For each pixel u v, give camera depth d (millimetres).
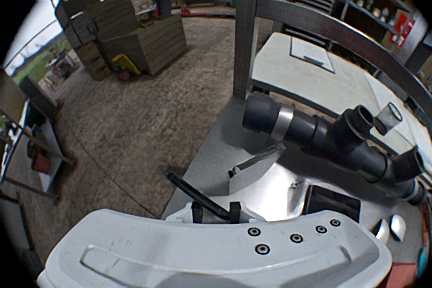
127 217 74
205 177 276
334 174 268
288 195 254
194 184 269
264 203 249
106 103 1681
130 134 1381
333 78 426
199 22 3427
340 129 172
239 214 117
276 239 66
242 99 375
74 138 1388
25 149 1307
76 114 1645
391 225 170
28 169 1059
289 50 514
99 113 1588
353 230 54
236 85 347
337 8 982
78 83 2260
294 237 64
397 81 113
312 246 55
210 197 257
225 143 311
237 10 180
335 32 135
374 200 223
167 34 1705
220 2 5497
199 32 2837
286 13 152
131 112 1542
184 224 79
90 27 1253
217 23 3266
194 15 3982
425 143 272
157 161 1229
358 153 177
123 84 1878
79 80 2343
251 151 301
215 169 283
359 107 142
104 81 2035
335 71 458
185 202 252
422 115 703
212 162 291
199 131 1377
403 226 145
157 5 2660
